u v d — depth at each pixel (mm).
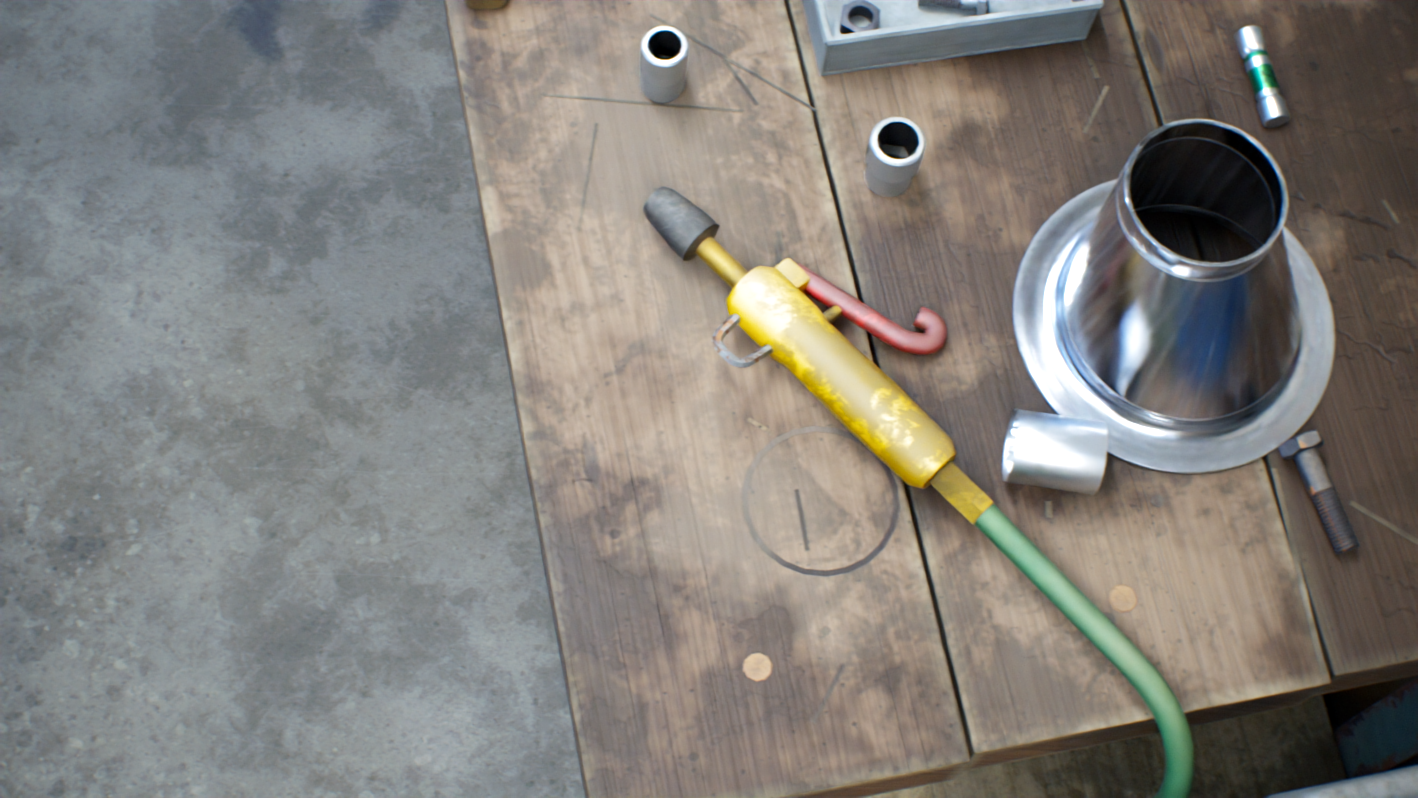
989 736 914
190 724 1798
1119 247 915
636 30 1037
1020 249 1003
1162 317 919
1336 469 968
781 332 949
